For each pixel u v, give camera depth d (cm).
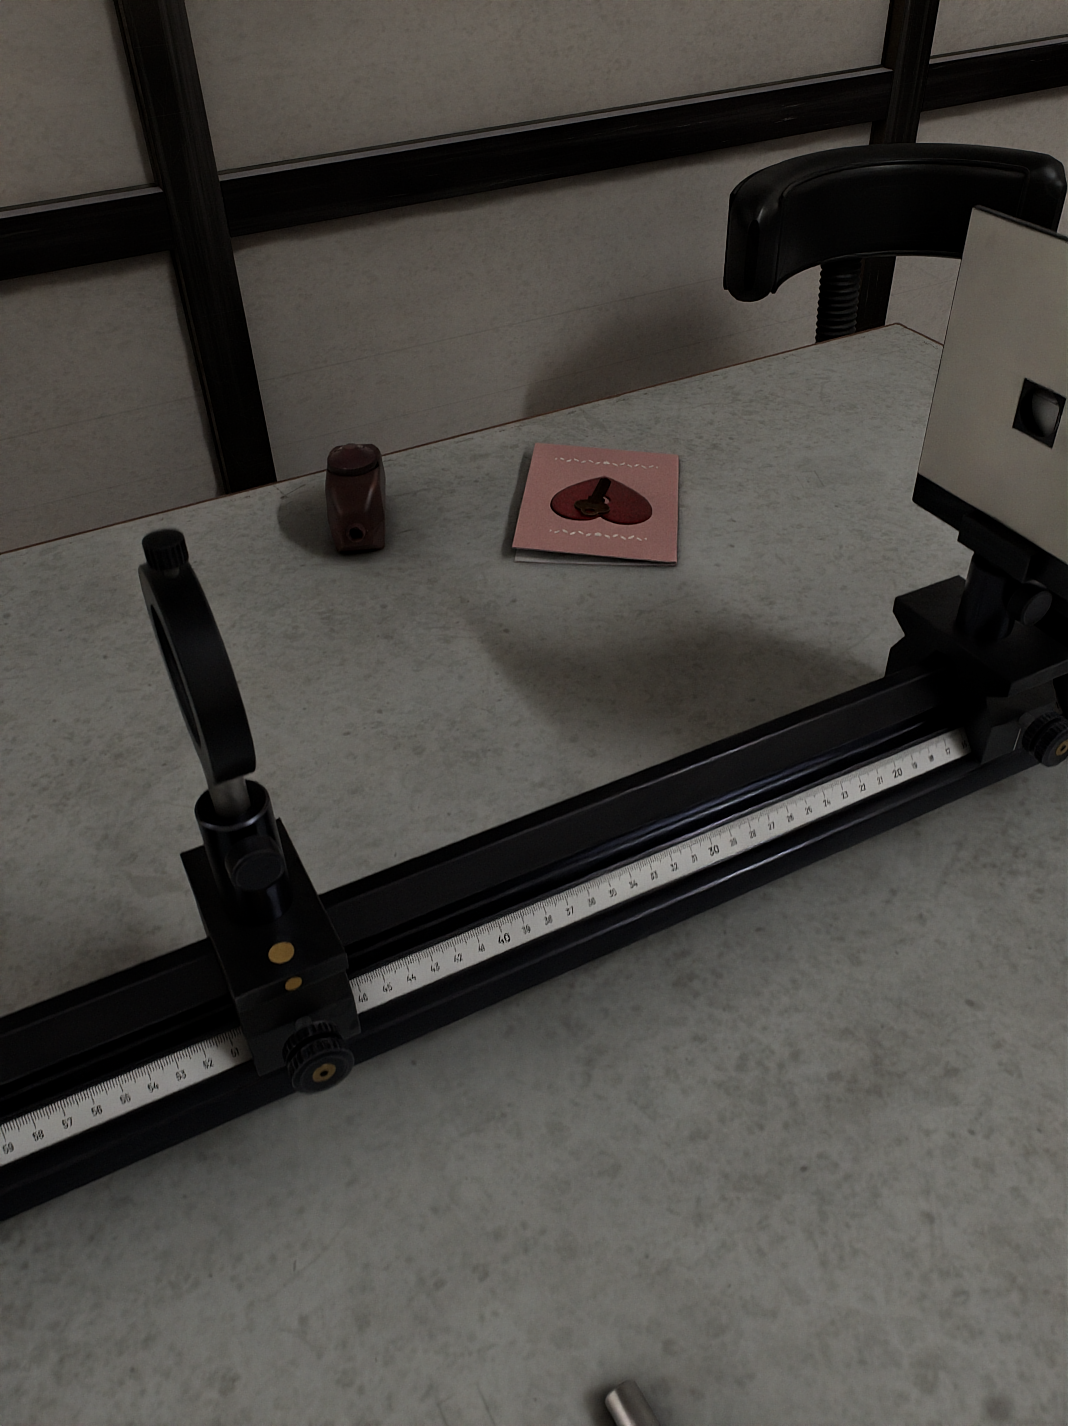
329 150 133.8
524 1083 47.3
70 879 56.7
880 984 50.5
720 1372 38.7
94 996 40.5
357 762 62.7
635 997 50.4
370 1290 41.2
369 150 135.4
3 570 78.7
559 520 79.6
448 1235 42.6
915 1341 39.3
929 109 165.8
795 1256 41.6
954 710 54.4
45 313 129.7
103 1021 40.5
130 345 135.9
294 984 39.6
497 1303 40.7
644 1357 39.2
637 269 161.6
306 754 63.3
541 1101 46.7
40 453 138.2
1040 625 55.5
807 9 151.2
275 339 143.5
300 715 65.9
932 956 51.6
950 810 58.5
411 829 58.7
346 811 59.8
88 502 144.3
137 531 82.1
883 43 159.2
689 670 68.0
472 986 45.7
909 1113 45.8
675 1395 38.2
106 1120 40.7
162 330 136.6
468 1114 46.3
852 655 68.6
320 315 144.4
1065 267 43.3
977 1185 43.4
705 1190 43.6
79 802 60.9
